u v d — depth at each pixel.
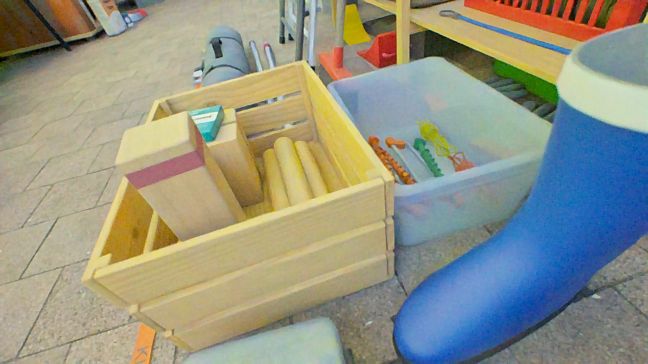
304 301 0.378
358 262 0.371
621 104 0.160
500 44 0.523
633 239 0.238
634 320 0.330
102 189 0.704
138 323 0.427
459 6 0.738
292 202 0.460
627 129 0.168
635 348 0.311
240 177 0.508
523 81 0.721
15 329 0.453
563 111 0.203
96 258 0.265
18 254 0.579
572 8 0.487
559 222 0.240
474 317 0.282
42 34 2.122
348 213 0.292
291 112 0.625
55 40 2.164
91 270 0.256
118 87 1.281
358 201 0.285
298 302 0.375
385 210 0.311
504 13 0.613
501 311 0.276
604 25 0.454
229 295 0.322
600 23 0.457
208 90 0.548
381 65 0.961
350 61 1.062
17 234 0.627
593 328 0.330
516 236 0.277
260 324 0.383
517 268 0.274
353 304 0.396
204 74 0.882
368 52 0.998
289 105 0.614
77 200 0.687
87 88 1.347
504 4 0.608
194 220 0.329
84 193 0.704
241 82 0.556
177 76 1.263
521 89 0.731
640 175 0.181
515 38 0.532
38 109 1.235
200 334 0.356
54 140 0.966
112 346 0.407
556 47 0.462
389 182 0.282
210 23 2.019
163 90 1.157
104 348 0.407
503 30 0.551
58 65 1.812
